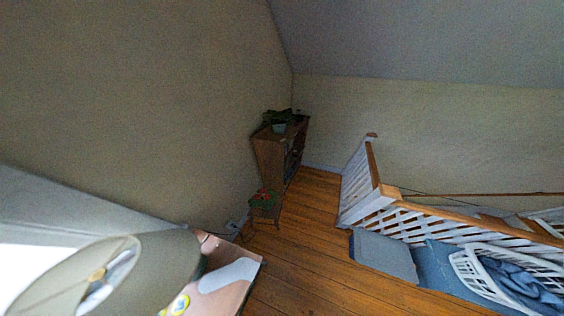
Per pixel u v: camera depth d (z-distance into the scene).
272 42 0.844
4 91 0.225
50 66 0.252
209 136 0.645
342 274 1.093
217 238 0.688
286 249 1.226
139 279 0.281
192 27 0.435
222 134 0.718
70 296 0.316
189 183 0.631
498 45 0.677
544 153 1.136
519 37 0.625
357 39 0.803
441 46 0.742
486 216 1.811
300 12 0.715
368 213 0.989
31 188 0.268
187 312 0.478
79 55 0.275
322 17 0.717
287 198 1.712
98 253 0.348
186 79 0.470
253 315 0.891
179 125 0.501
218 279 0.554
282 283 1.030
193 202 0.694
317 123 1.624
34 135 0.261
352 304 0.954
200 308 0.487
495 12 0.555
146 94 0.388
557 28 0.565
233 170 0.930
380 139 1.519
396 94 1.154
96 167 0.348
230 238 1.234
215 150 0.711
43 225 0.295
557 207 1.418
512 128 1.079
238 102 0.748
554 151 1.104
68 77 0.272
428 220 0.861
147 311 0.300
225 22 0.528
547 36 0.600
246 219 1.436
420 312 0.937
